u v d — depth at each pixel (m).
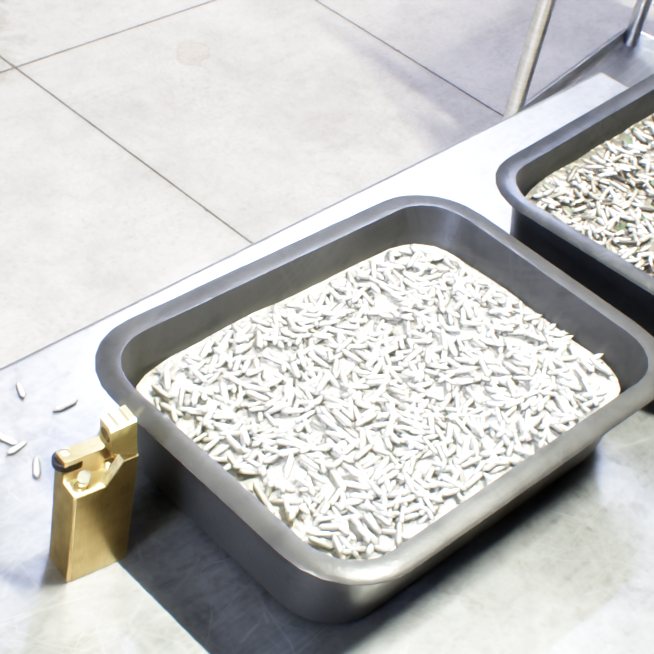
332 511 0.463
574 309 0.553
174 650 0.452
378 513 0.465
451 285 0.565
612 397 0.533
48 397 0.525
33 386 0.528
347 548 0.453
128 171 2.130
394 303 0.551
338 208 0.644
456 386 0.520
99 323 0.560
